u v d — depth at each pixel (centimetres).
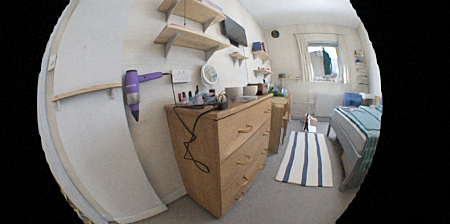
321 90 170.3
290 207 39.6
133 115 48.2
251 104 52.9
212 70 91.0
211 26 95.3
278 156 115.3
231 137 43.3
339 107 82.4
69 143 16.6
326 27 106.0
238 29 120.6
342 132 55.0
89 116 29.8
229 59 117.9
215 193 45.0
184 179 70.9
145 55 55.9
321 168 59.7
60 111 13.5
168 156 69.7
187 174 63.7
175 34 52.7
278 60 244.8
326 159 66.3
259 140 71.8
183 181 74.1
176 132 60.8
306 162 82.7
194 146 49.3
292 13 135.7
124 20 36.4
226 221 45.8
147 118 59.8
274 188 68.2
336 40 96.0
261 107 69.2
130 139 46.9
